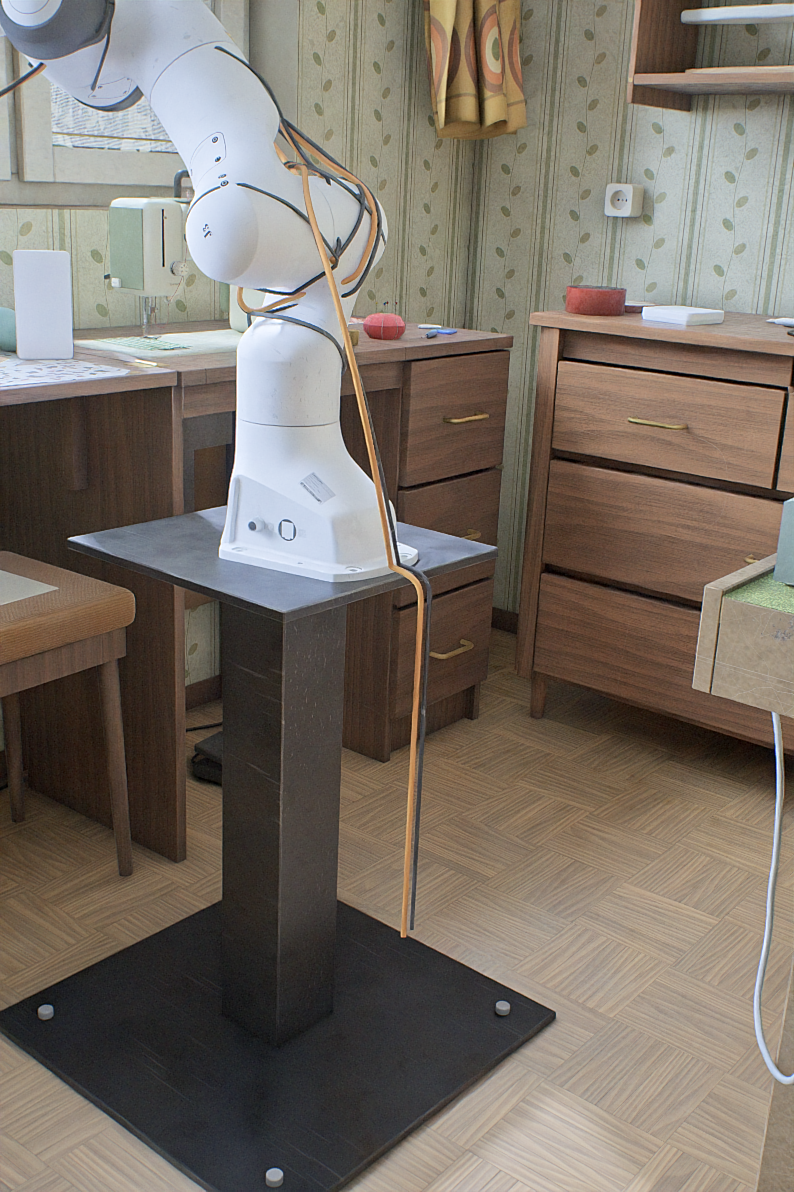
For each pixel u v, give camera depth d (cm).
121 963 170.7
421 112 268.8
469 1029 160.6
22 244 202.3
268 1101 146.5
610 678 240.2
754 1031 164.8
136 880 193.2
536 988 171.6
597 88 263.9
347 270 133.2
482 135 261.7
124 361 179.5
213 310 236.6
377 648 230.5
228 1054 154.0
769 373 210.6
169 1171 137.3
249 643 142.7
